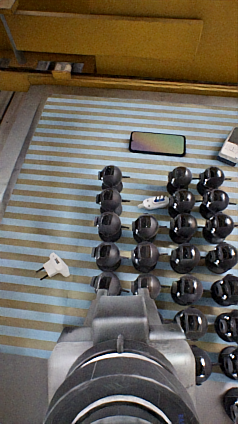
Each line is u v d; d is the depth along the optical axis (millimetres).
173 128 736
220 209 549
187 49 744
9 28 748
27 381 458
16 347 482
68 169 672
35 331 495
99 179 594
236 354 418
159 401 103
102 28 718
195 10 699
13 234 588
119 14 728
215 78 871
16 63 851
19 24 735
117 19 696
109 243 501
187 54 758
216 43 769
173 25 691
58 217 608
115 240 571
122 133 728
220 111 768
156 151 686
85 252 568
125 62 856
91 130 735
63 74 792
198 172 665
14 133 741
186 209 547
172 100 792
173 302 518
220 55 800
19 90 883
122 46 757
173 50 751
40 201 628
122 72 890
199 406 441
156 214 610
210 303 517
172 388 100
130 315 137
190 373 132
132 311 142
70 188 645
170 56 769
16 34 761
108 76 806
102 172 581
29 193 639
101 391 103
